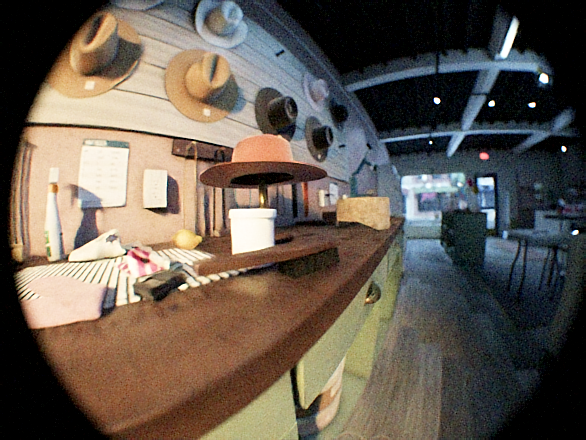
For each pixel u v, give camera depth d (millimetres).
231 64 657
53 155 178
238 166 351
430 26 904
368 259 274
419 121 3026
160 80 414
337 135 1686
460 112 2427
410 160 5499
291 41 1083
